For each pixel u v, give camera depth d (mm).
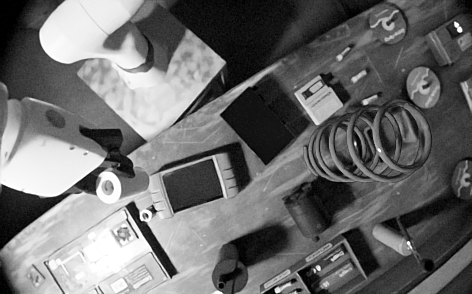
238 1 1368
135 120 790
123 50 555
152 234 633
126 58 587
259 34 1377
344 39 641
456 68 656
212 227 638
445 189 662
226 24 1369
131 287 613
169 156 630
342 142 647
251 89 588
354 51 643
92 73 781
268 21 1377
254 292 646
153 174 593
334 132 497
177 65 792
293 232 647
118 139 272
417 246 661
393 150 641
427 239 663
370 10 642
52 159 215
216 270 532
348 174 481
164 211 594
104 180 316
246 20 1372
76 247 611
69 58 455
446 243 599
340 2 1391
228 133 635
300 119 641
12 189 1333
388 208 656
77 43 435
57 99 1339
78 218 624
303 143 643
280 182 643
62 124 220
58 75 1336
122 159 317
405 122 616
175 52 791
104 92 784
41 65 1329
